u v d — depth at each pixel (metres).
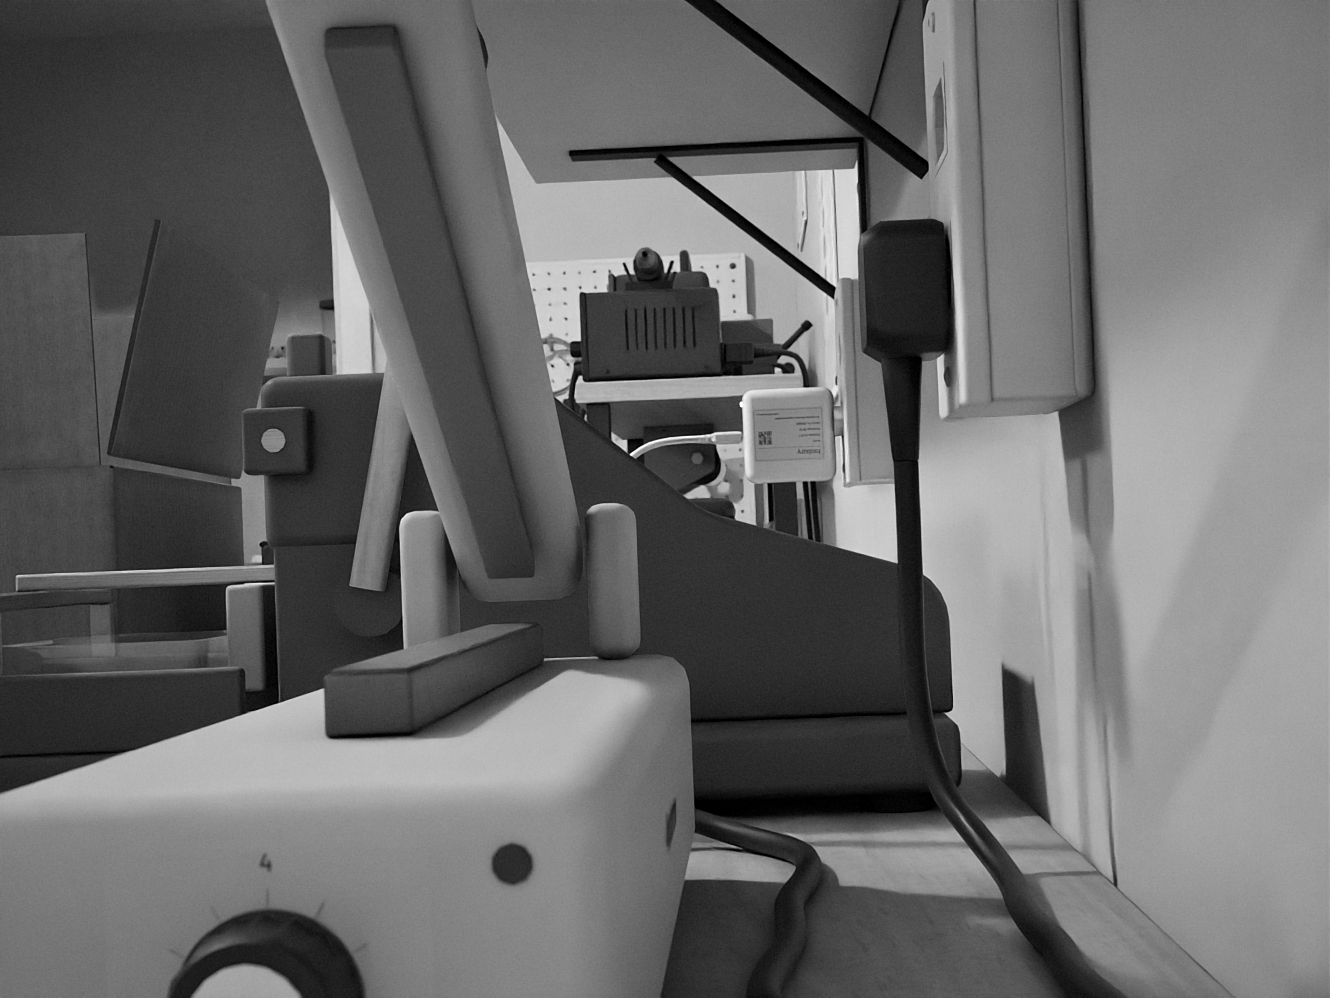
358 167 0.404
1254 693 0.404
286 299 5.939
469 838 0.272
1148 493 0.504
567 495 0.548
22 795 0.281
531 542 0.554
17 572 0.910
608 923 0.275
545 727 0.355
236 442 1.175
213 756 0.325
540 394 0.494
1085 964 0.421
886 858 0.619
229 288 1.075
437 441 0.503
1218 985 0.429
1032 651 0.727
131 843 0.274
